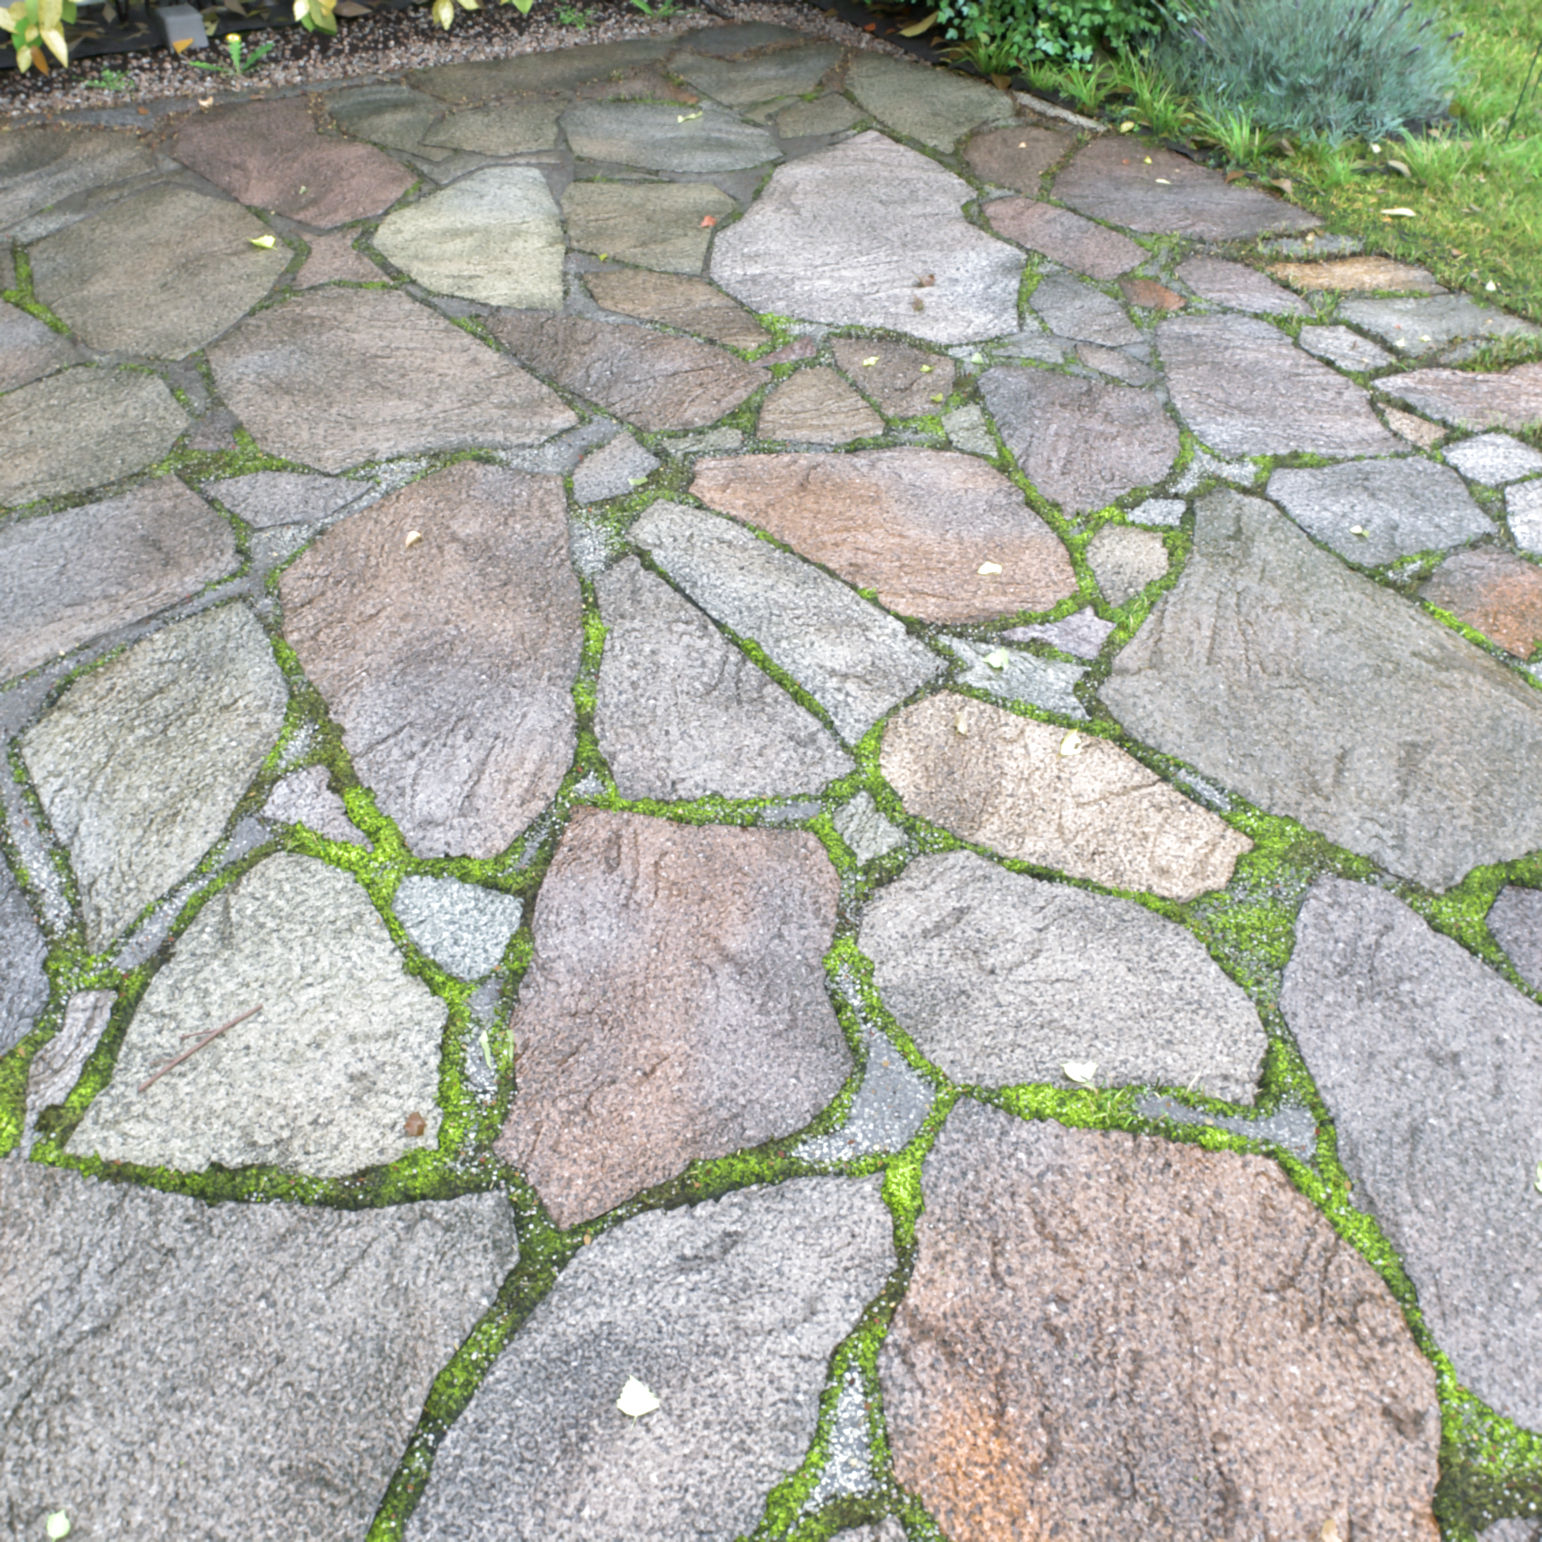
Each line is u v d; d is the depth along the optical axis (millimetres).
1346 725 2006
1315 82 3417
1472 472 2486
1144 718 2003
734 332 2770
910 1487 1268
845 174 3332
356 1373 1327
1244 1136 1528
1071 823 1856
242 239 3002
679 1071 1571
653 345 2728
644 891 1754
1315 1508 1265
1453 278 3001
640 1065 1575
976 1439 1299
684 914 1729
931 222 3155
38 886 1732
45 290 2819
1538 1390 1346
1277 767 1941
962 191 3281
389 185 3217
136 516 2284
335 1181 1461
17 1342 1337
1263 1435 1308
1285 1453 1297
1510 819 1884
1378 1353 1366
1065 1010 1643
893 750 1944
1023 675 2065
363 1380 1322
